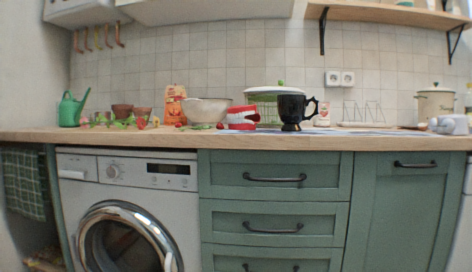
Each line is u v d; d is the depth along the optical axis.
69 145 0.861
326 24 1.172
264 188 0.701
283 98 0.757
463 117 0.623
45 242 1.159
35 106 1.139
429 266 0.649
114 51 1.337
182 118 1.194
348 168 0.665
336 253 0.688
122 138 0.727
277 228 0.714
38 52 1.125
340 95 1.194
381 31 1.134
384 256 0.676
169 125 1.175
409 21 1.042
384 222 0.669
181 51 1.283
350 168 0.664
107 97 1.365
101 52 1.349
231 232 0.734
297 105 0.747
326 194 0.679
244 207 0.714
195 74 1.283
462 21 0.903
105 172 0.772
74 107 1.047
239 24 1.231
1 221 0.888
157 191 0.775
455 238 0.622
